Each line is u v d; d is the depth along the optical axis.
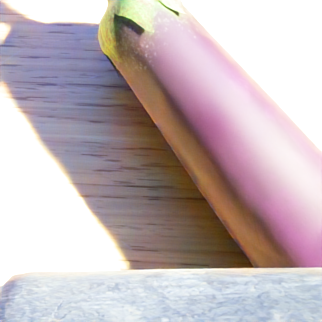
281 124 0.251
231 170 0.248
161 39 0.258
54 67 0.303
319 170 0.246
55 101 0.299
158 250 0.281
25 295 0.055
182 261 0.280
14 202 0.290
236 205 0.250
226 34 0.300
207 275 0.056
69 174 0.291
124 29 0.263
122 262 0.281
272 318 0.050
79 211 0.287
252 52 0.297
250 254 0.253
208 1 0.304
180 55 0.256
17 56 0.305
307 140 0.254
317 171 0.245
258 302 0.052
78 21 0.307
